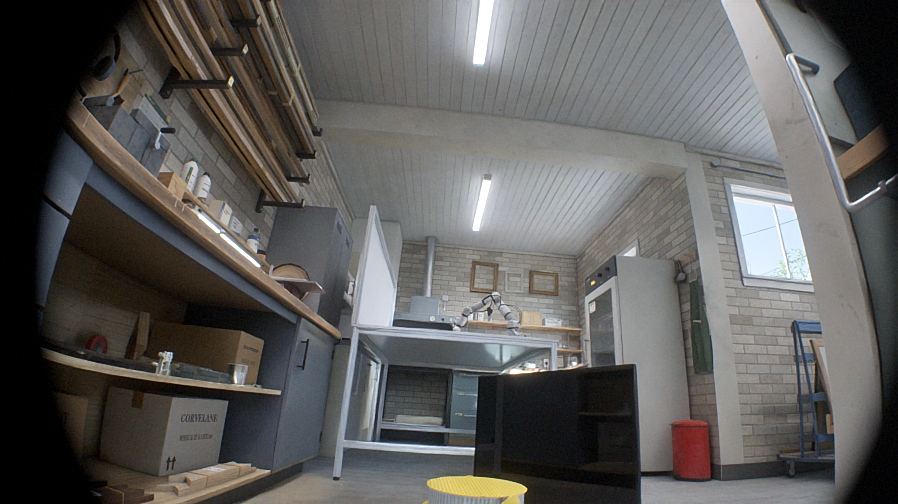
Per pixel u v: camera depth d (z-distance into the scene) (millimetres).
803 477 2248
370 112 3009
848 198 556
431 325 5098
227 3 1531
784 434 2526
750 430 2516
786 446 2497
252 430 1619
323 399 2261
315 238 2718
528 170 3811
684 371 2915
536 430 1495
